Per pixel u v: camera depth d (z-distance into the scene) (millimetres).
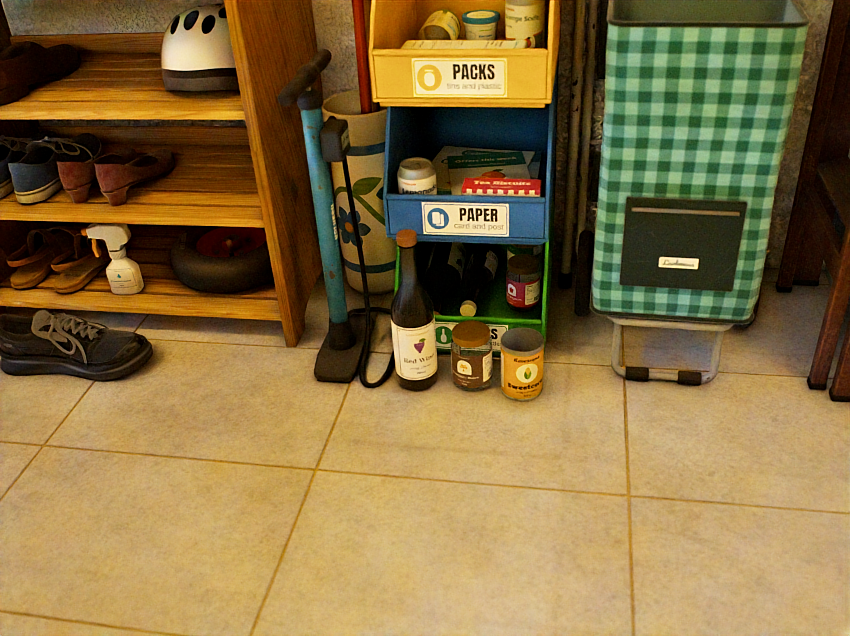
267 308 1649
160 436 1452
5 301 1736
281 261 1548
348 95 1684
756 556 1163
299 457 1388
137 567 1210
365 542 1227
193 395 1545
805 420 1392
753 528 1206
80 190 1603
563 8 1584
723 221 1294
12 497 1345
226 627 1115
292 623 1115
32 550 1247
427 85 1311
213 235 1804
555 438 1391
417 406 1482
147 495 1333
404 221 1453
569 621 1094
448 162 1664
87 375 1600
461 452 1376
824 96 1490
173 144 1858
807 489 1262
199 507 1304
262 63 1404
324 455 1389
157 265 1823
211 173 1709
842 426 1374
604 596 1123
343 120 1390
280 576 1183
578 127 1627
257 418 1479
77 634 1117
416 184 1419
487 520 1249
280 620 1120
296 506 1295
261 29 1391
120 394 1560
